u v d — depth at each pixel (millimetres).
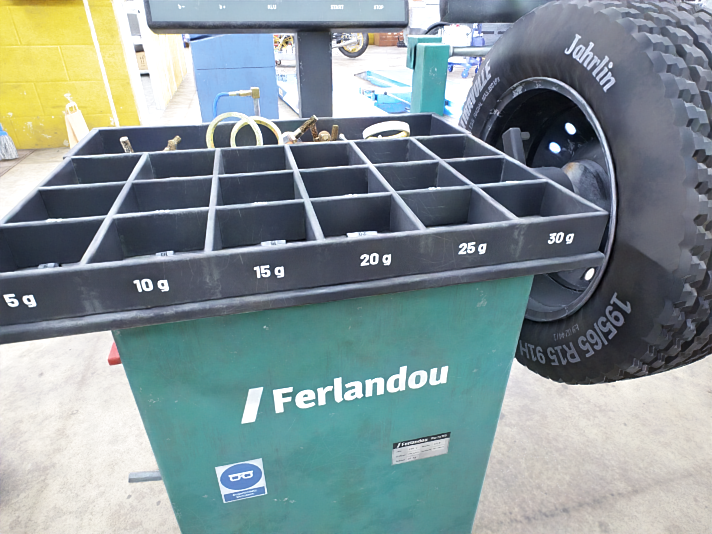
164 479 578
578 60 606
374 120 840
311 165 689
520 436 1251
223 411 541
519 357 855
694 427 1281
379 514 733
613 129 564
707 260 515
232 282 395
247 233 483
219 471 591
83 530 1022
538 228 446
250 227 481
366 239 406
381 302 515
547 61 672
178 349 482
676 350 587
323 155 686
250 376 524
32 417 1297
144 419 520
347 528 732
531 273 465
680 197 496
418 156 675
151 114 4707
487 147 667
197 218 462
